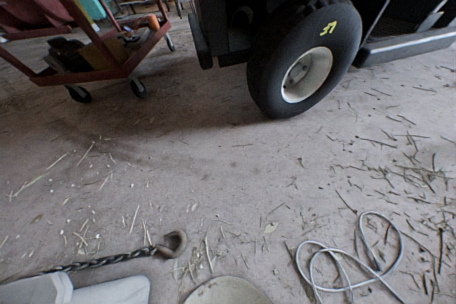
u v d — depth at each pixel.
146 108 0.907
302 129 0.683
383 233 0.415
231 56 0.684
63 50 0.765
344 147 0.601
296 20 0.382
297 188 0.516
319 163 0.568
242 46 0.695
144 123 0.819
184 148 0.679
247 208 0.491
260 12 0.889
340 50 0.465
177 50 1.494
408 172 0.514
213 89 0.970
